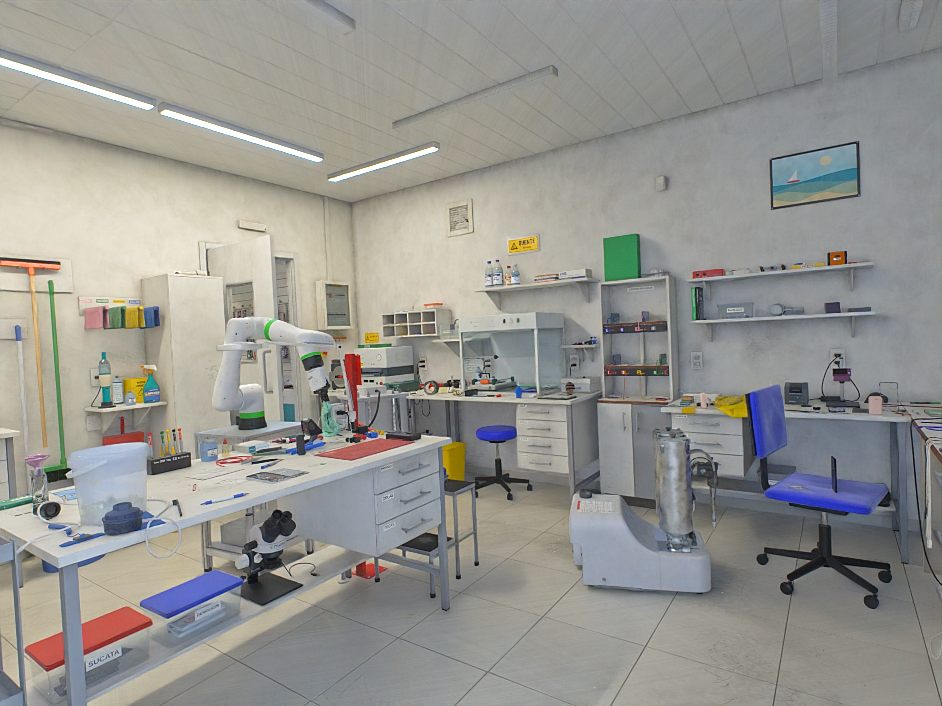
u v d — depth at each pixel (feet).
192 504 5.152
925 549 8.523
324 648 7.183
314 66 9.332
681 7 8.103
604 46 9.111
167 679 6.665
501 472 13.935
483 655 6.863
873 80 10.230
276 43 8.570
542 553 9.966
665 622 7.437
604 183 13.336
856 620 7.270
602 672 6.410
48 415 11.269
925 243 9.913
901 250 10.115
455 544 8.996
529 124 12.339
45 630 7.994
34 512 4.942
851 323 10.582
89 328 11.632
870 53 9.768
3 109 10.399
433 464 7.837
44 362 11.233
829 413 9.338
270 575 7.903
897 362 10.230
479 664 6.678
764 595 8.052
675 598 8.082
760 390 8.659
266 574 7.944
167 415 12.393
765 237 11.389
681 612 7.678
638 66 9.856
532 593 8.447
